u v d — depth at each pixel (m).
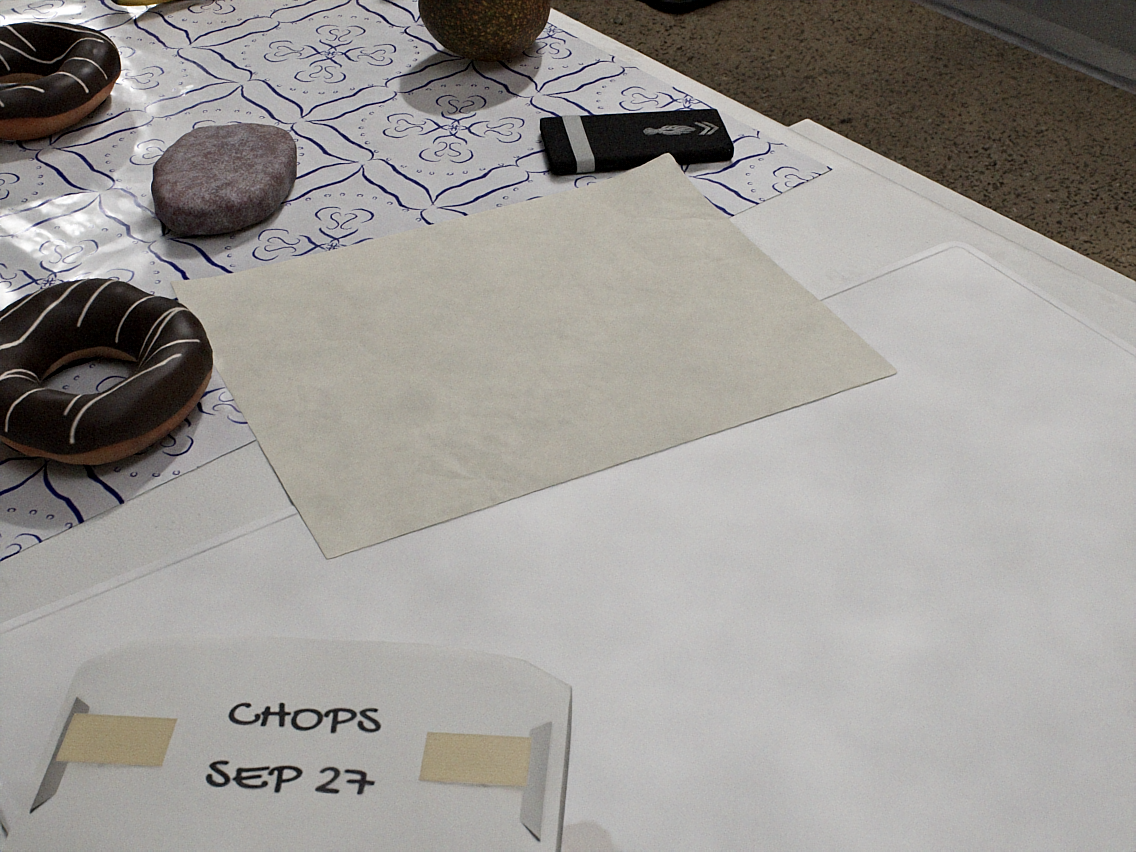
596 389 0.746
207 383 0.724
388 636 0.625
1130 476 0.703
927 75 2.924
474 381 0.752
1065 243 2.491
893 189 0.893
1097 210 2.567
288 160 0.866
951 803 0.566
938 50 3.004
